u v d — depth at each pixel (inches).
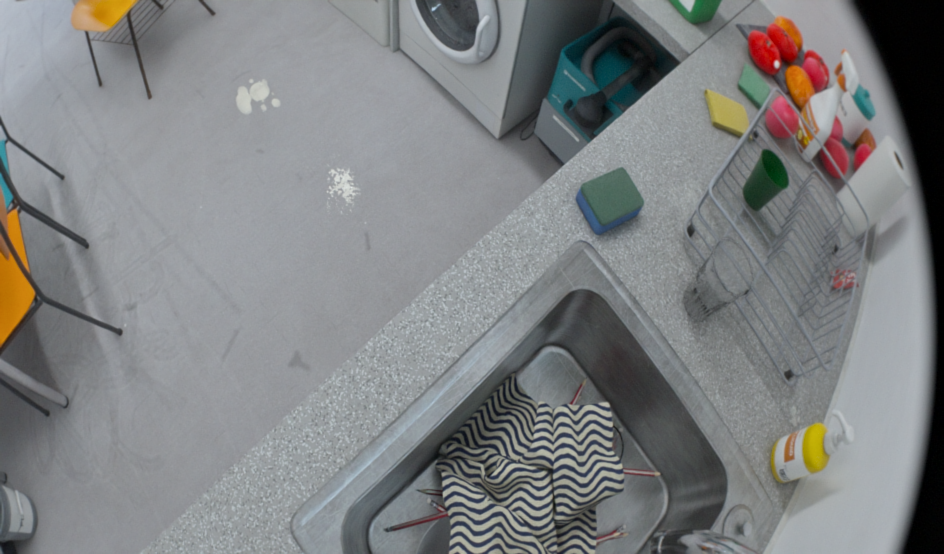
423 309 25.93
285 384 61.55
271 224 68.23
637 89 57.19
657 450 28.77
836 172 28.66
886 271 24.18
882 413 17.10
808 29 34.25
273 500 23.02
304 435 23.99
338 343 63.16
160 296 65.06
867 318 24.77
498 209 69.02
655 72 56.63
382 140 72.49
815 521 18.74
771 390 24.53
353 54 78.33
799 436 20.74
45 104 79.11
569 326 30.08
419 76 76.63
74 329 63.55
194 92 76.64
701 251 27.24
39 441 58.20
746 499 22.54
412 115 74.00
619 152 29.26
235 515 22.75
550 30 58.06
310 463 23.59
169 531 22.35
